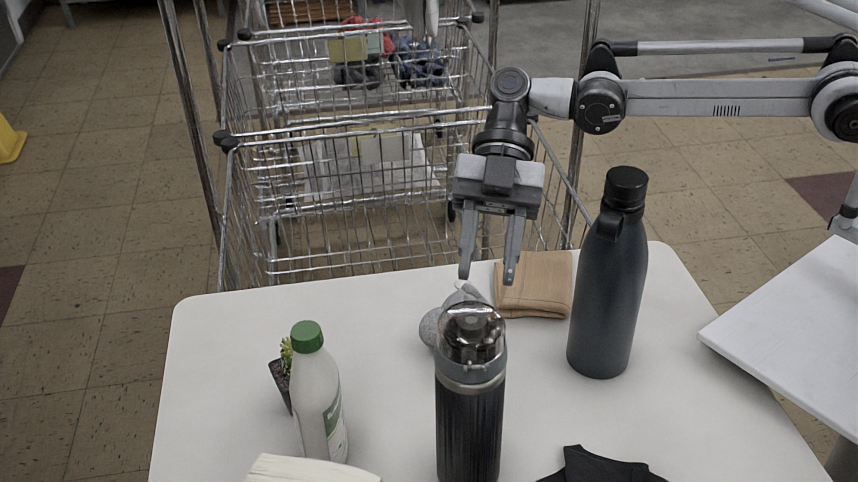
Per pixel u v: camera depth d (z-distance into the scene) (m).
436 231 2.387
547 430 0.890
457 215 2.712
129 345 2.218
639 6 4.301
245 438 0.888
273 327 1.035
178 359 0.990
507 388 0.943
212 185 1.455
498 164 0.787
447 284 1.101
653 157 3.005
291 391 0.764
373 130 1.758
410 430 0.893
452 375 0.699
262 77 2.346
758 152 3.023
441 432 0.766
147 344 2.221
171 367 0.979
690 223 2.653
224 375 0.967
